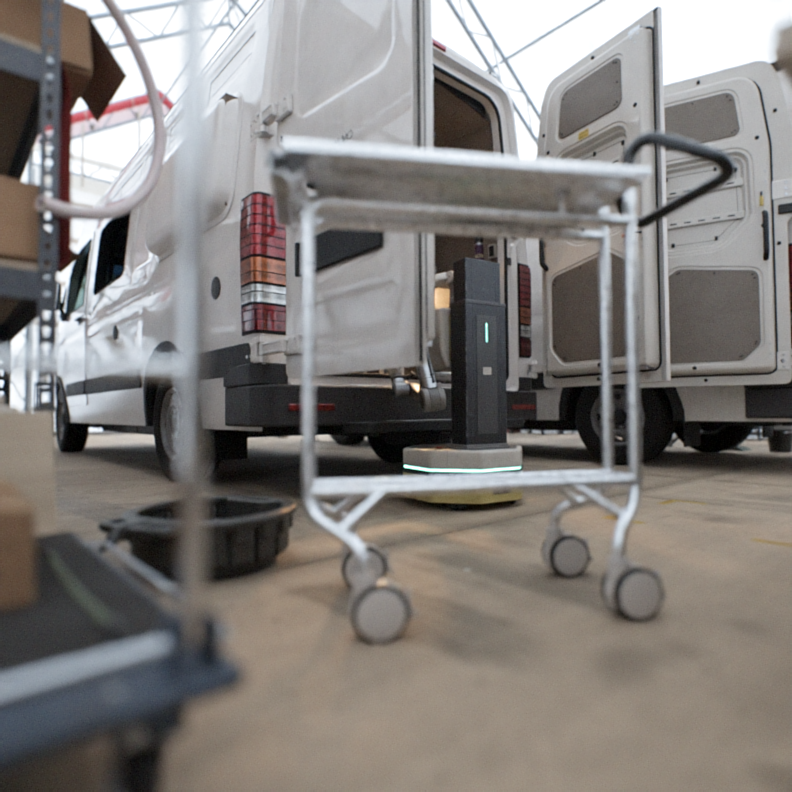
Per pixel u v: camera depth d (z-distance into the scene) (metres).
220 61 3.042
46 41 1.256
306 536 1.877
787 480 3.213
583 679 0.865
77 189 10.742
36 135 1.505
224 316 2.685
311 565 1.521
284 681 0.867
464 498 2.301
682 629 1.058
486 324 2.442
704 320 3.379
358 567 1.021
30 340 10.397
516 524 2.044
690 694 0.817
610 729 0.729
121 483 3.347
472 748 0.691
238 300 2.575
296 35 2.295
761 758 0.666
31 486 1.173
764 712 0.767
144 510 1.551
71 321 5.527
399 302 1.766
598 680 0.861
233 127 2.661
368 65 1.920
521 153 9.695
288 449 6.284
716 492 2.779
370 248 1.859
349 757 0.675
